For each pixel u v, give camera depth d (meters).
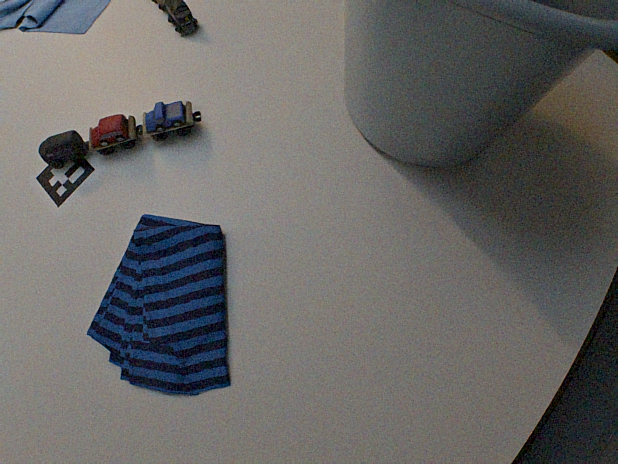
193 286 0.365
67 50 0.488
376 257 0.396
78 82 0.467
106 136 0.393
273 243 0.400
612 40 0.162
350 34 0.309
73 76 0.471
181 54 0.478
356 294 0.385
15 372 0.351
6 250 0.393
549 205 0.418
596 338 0.623
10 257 0.391
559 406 0.586
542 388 0.355
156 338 0.354
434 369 0.363
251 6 0.507
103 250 0.395
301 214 0.409
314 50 0.479
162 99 0.455
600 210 0.417
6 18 0.501
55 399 0.345
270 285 0.387
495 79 0.240
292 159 0.429
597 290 0.386
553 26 0.160
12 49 0.496
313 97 0.455
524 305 0.382
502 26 0.189
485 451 0.337
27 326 0.367
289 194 0.416
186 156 0.429
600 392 0.509
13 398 0.342
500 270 0.393
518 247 0.401
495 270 0.393
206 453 0.336
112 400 0.348
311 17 0.500
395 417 0.349
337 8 0.507
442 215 0.411
